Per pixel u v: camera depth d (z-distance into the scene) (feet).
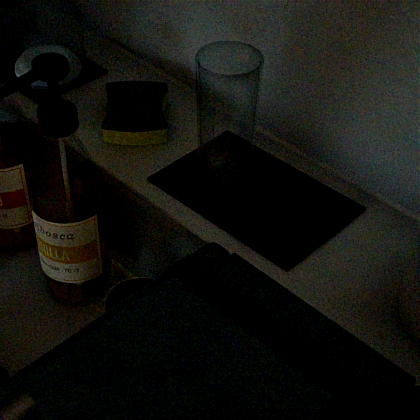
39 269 2.972
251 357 1.407
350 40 2.407
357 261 2.387
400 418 1.450
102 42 3.356
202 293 1.575
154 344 1.424
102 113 2.956
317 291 2.289
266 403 1.335
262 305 1.647
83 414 1.312
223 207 2.548
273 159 2.750
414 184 2.490
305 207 2.558
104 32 3.344
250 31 2.701
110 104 2.843
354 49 2.412
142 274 2.891
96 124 2.901
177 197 2.581
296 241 2.419
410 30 2.239
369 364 1.539
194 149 2.800
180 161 2.713
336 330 1.601
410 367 2.092
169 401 1.333
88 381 1.361
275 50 2.656
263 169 2.690
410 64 2.291
